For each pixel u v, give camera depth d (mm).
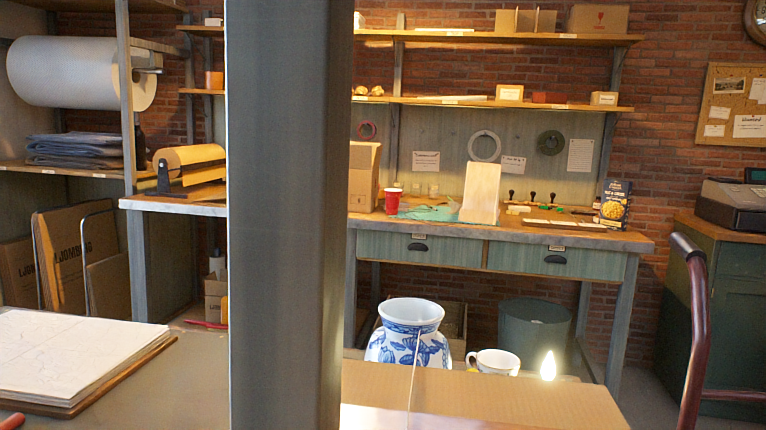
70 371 980
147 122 3172
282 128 190
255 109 191
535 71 2725
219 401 965
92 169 2711
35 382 937
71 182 3296
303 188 193
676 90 2625
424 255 2205
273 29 184
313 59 183
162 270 2921
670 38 2587
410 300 854
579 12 2378
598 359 2961
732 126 2600
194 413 924
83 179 3277
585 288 2805
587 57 2671
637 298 2855
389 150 2897
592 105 2543
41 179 3097
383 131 2883
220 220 3211
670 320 2689
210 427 886
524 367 2370
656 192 2734
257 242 201
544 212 2540
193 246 3209
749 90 2557
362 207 2300
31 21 3013
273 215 197
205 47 2947
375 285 3015
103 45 2617
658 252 2793
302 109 188
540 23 2505
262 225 199
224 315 2651
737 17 2519
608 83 2676
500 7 2697
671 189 2718
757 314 2317
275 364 210
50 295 2789
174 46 3050
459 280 3013
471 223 2171
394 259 2232
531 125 2739
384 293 3114
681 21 2566
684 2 2548
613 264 2074
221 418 913
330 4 180
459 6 2731
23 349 1057
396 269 3072
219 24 2729
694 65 2589
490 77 2770
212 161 2702
